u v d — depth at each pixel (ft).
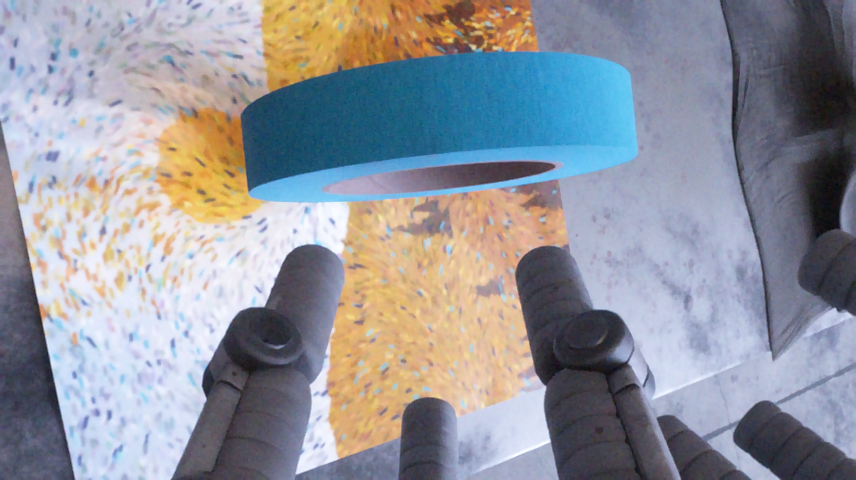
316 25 0.920
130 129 0.792
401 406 0.956
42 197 0.743
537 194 1.105
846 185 1.427
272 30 0.888
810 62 1.489
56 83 0.756
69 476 0.746
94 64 0.777
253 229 0.861
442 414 0.615
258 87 0.874
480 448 1.023
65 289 0.748
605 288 1.174
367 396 0.930
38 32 0.750
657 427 0.380
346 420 0.912
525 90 0.558
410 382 0.965
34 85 0.745
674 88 1.296
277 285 0.504
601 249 1.175
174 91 0.820
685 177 1.298
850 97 1.439
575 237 1.145
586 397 0.395
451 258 1.012
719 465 0.453
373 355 0.938
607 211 1.187
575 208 1.149
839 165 1.441
